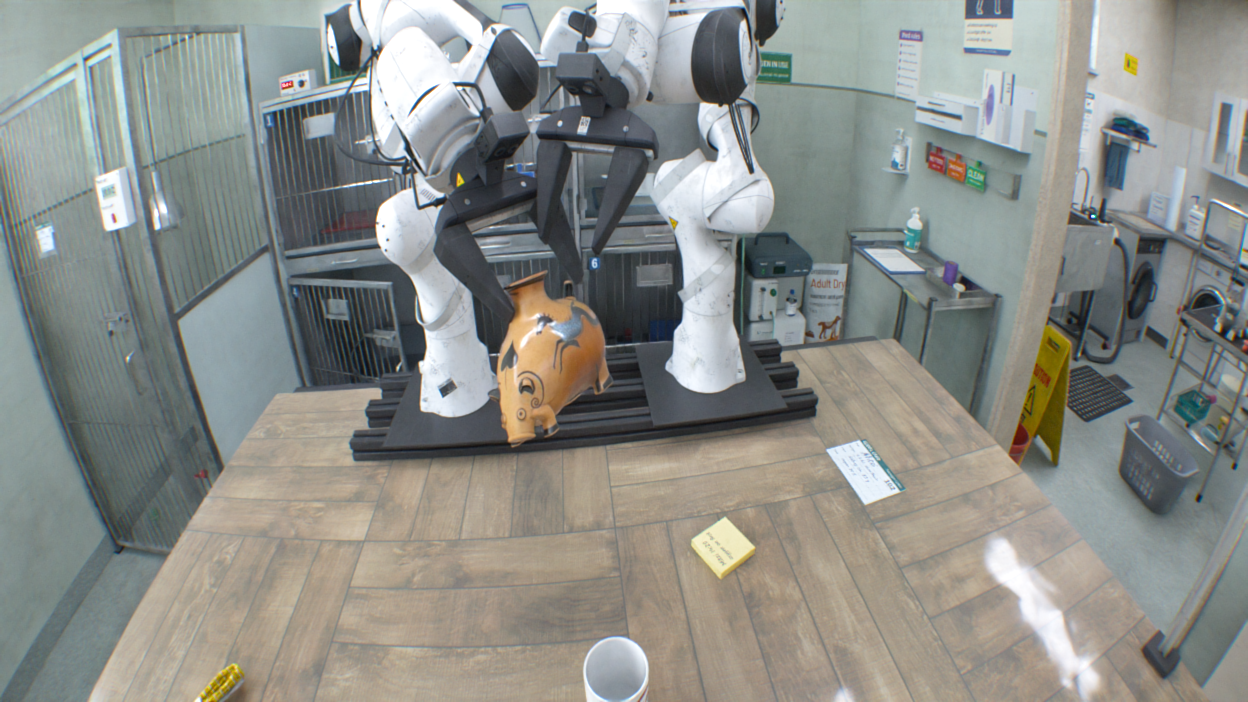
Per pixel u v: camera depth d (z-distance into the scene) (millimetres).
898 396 1072
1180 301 2687
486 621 647
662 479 896
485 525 802
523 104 610
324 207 2381
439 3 623
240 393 1649
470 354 975
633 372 1172
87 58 912
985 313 1777
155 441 1989
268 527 749
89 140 982
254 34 1667
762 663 585
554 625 647
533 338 430
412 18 632
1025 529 693
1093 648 474
